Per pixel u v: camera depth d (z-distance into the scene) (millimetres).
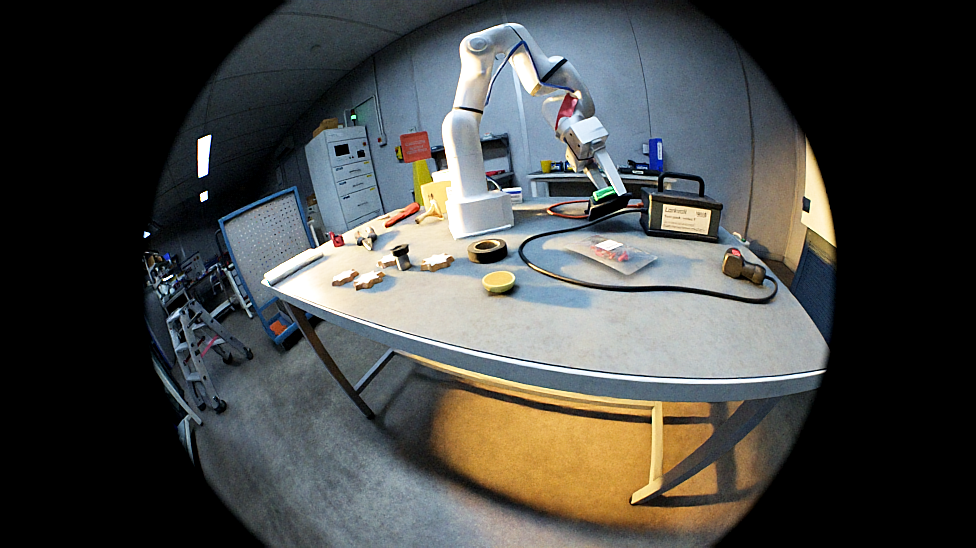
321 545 327
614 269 306
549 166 1736
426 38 1805
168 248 2491
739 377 114
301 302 379
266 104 1858
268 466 576
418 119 2464
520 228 517
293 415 899
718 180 1500
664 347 172
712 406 644
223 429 654
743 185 1349
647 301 233
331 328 1639
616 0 908
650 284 260
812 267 448
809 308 466
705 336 166
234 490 343
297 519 393
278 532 286
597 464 638
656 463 444
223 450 521
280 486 506
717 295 206
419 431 872
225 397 898
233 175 3714
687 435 595
